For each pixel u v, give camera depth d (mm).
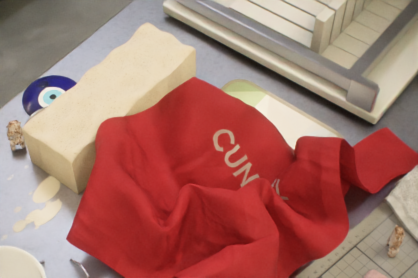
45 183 764
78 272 701
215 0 897
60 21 2239
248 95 827
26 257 598
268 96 825
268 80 843
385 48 813
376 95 760
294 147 781
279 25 853
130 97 753
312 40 820
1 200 753
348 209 735
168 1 898
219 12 854
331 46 844
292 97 826
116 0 2289
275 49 831
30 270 613
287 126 798
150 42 804
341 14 821
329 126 800
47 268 705
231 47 863
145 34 812
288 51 819
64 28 2220
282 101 820
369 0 876
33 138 734
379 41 818
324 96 812
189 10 887
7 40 2196
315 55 808
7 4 2292
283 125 799
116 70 784
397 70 819
